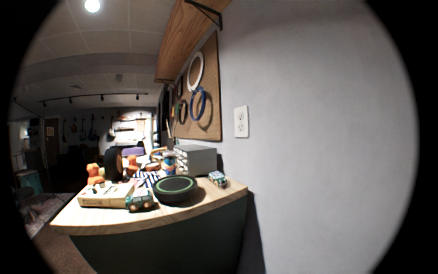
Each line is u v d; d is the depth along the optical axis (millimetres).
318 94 177
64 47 412
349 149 129
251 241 354
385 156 62
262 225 317
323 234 147
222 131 499
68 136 2300
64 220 92
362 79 87
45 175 1199
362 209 87
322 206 168
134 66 1160
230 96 436
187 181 335
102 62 886
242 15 305
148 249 187
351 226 96
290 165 250
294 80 220
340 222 121
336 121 151
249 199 375
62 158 1931
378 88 63
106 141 3235
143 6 492
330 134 164
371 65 62
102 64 892
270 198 300
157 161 636
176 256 226
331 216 144
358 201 99
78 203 157
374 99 75
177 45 673
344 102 131
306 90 199
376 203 63
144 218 194
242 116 382
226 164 487
